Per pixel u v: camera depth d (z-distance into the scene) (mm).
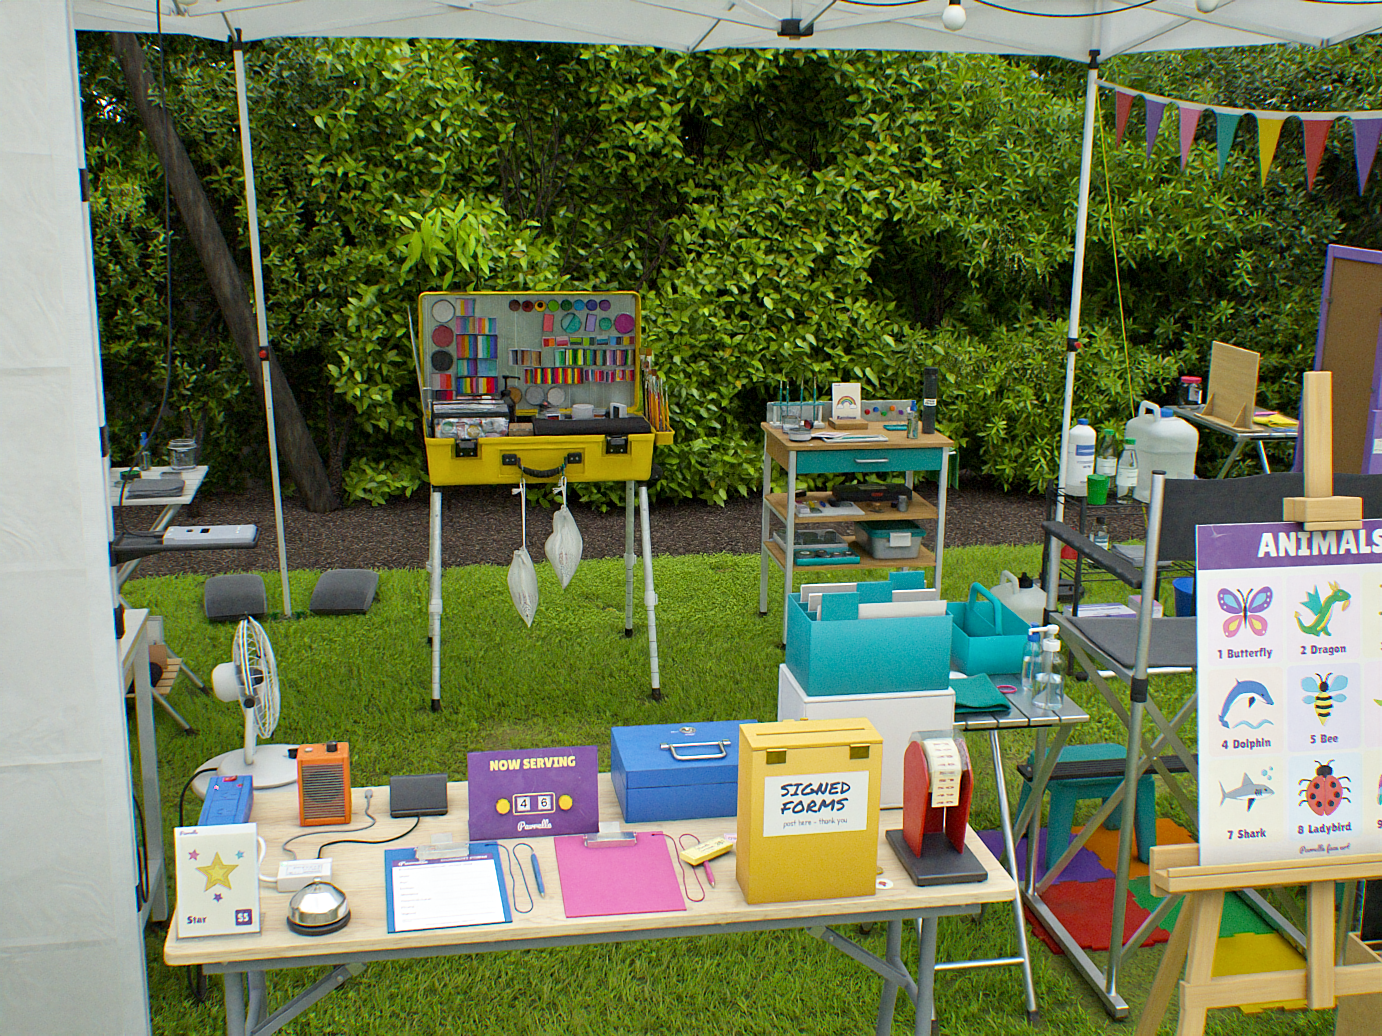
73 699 2574
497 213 7150
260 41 7127
